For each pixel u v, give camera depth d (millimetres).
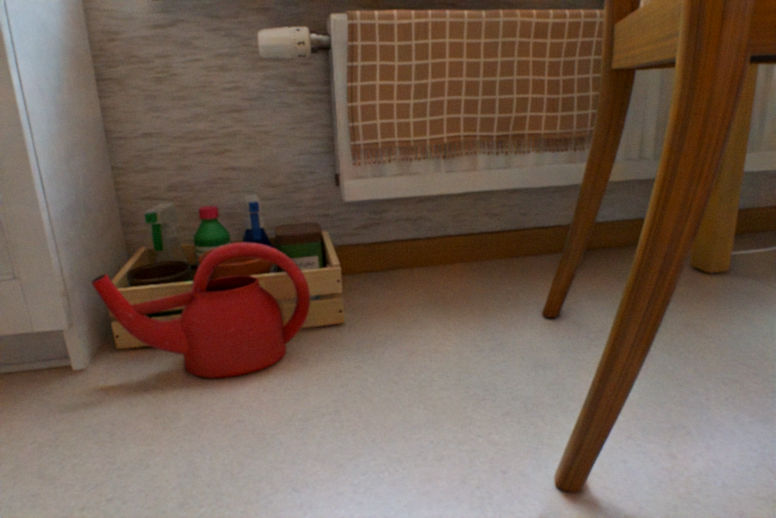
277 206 1022
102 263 841
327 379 687
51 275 670
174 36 903
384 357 738
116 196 958
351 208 1052
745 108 909
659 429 559
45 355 739
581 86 967
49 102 694
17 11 621
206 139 962
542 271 1050
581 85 966
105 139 910
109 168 918
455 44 899
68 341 718
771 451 515
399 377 685
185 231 1000
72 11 801
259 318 696
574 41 940
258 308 697
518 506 465
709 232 979
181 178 972
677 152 371
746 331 765
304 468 524
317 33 948
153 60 907
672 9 421
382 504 474
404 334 805
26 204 641
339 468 522
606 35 706
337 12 945
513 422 583
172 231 916
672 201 380
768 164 1102
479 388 652
